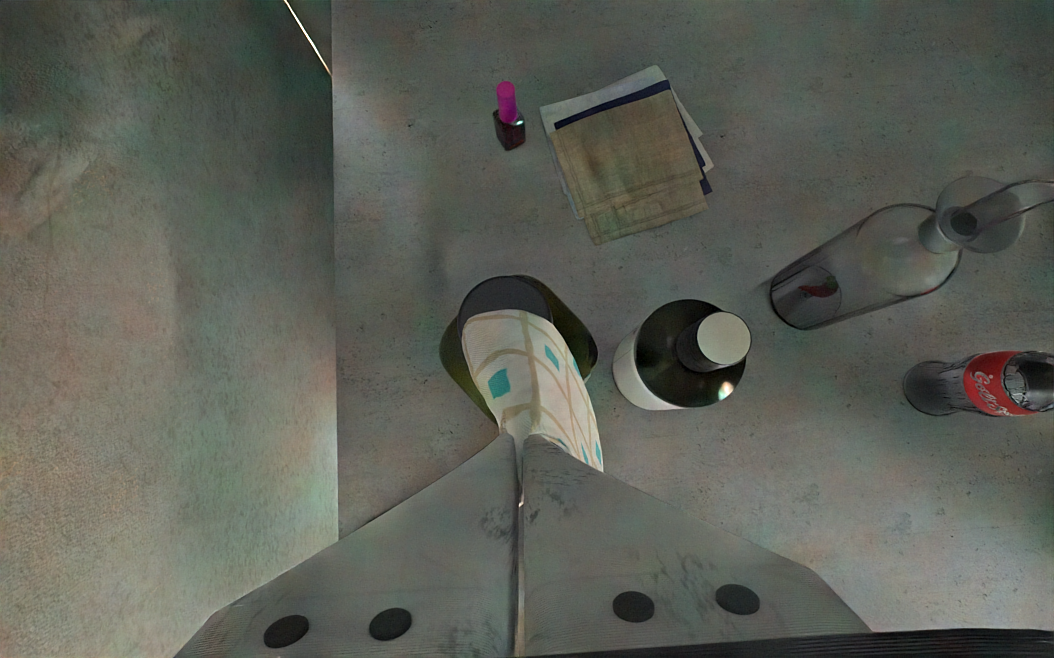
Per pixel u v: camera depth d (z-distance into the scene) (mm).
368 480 493
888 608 459
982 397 401
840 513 474
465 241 532
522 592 471
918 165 531
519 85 562
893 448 483
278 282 833
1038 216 517
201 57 698
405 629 53
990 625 454
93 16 518
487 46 571
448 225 536
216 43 741
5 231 400
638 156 525
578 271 523
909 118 540
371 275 529
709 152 541
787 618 52
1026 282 506
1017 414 391
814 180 532
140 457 504
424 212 539
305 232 965
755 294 513
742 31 565
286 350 830
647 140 527
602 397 500
